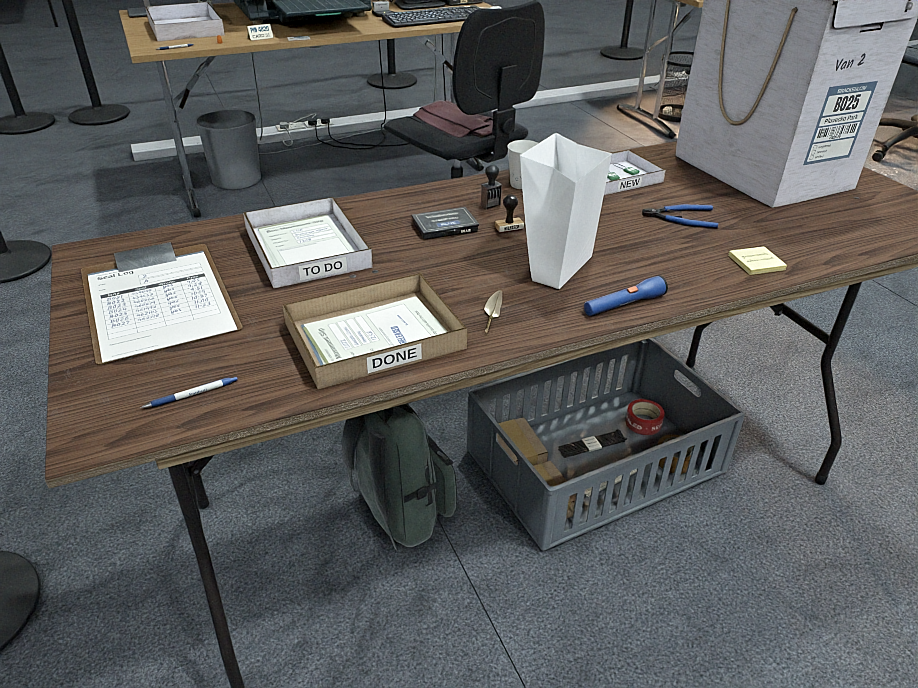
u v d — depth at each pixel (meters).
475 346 1.191
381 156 3.819
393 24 3.044
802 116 1.492
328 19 3.161
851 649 1.590
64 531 1.835
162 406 1.068
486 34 2.411
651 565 1.762
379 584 1.714
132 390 1.097
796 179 1.590
